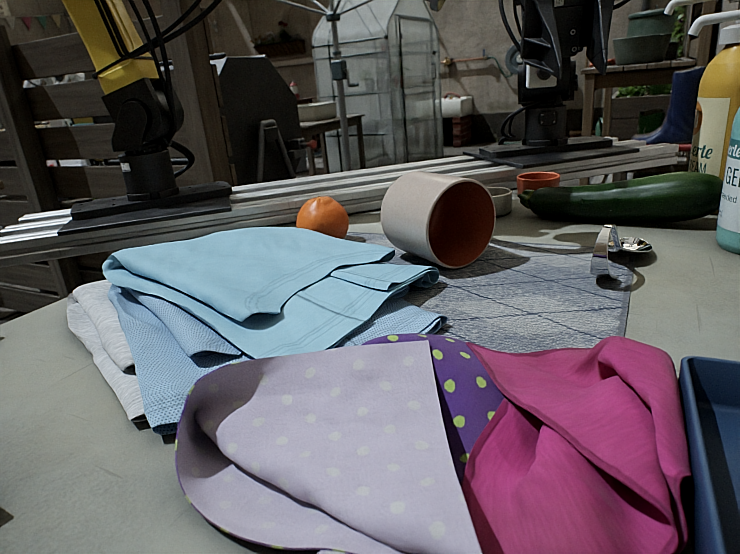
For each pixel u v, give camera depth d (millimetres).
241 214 660
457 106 6413
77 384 336
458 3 6430
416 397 247
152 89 626
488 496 212
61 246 619
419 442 224
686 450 203
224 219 661
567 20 550
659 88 3871
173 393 289
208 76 1380
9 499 241
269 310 364
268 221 672
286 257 448
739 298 368
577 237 525
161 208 665
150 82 627
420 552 176
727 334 323
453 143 6598
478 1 6318
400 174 778
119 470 254
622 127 3889
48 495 242
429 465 209
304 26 7487
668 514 183
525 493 202
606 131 3806
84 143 1741
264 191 745
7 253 605
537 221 591
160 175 671
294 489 215
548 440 218
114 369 335
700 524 176
